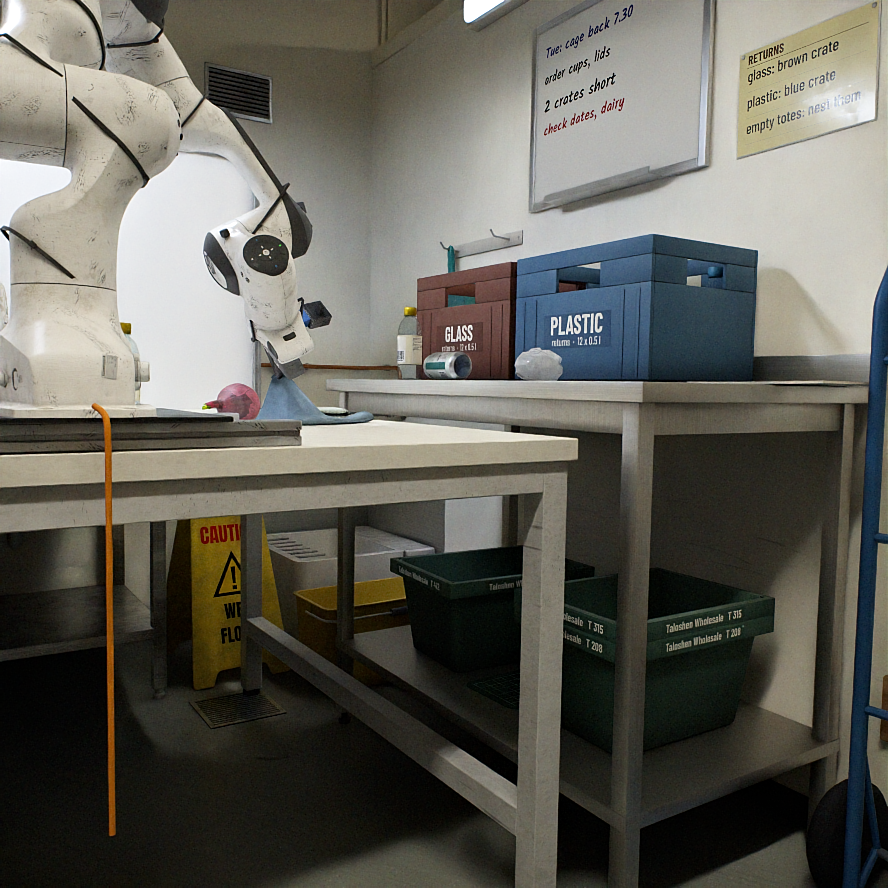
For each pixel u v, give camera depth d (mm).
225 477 917
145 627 2224
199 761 1878
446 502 2740
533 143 2287
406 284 2930
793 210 1635
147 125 920
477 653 1863
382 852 1526
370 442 1052
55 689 2298
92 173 894
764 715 1644
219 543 2425
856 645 1321
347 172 3079
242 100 2839
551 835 1243
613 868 1268
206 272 2174
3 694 2255
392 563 2022
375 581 2587
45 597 2511
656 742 1479
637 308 1513
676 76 1861
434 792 1754
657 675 1444
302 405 1494
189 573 2549
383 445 1024
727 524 1786
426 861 1500
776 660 1691
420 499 1072
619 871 1257
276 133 2921
